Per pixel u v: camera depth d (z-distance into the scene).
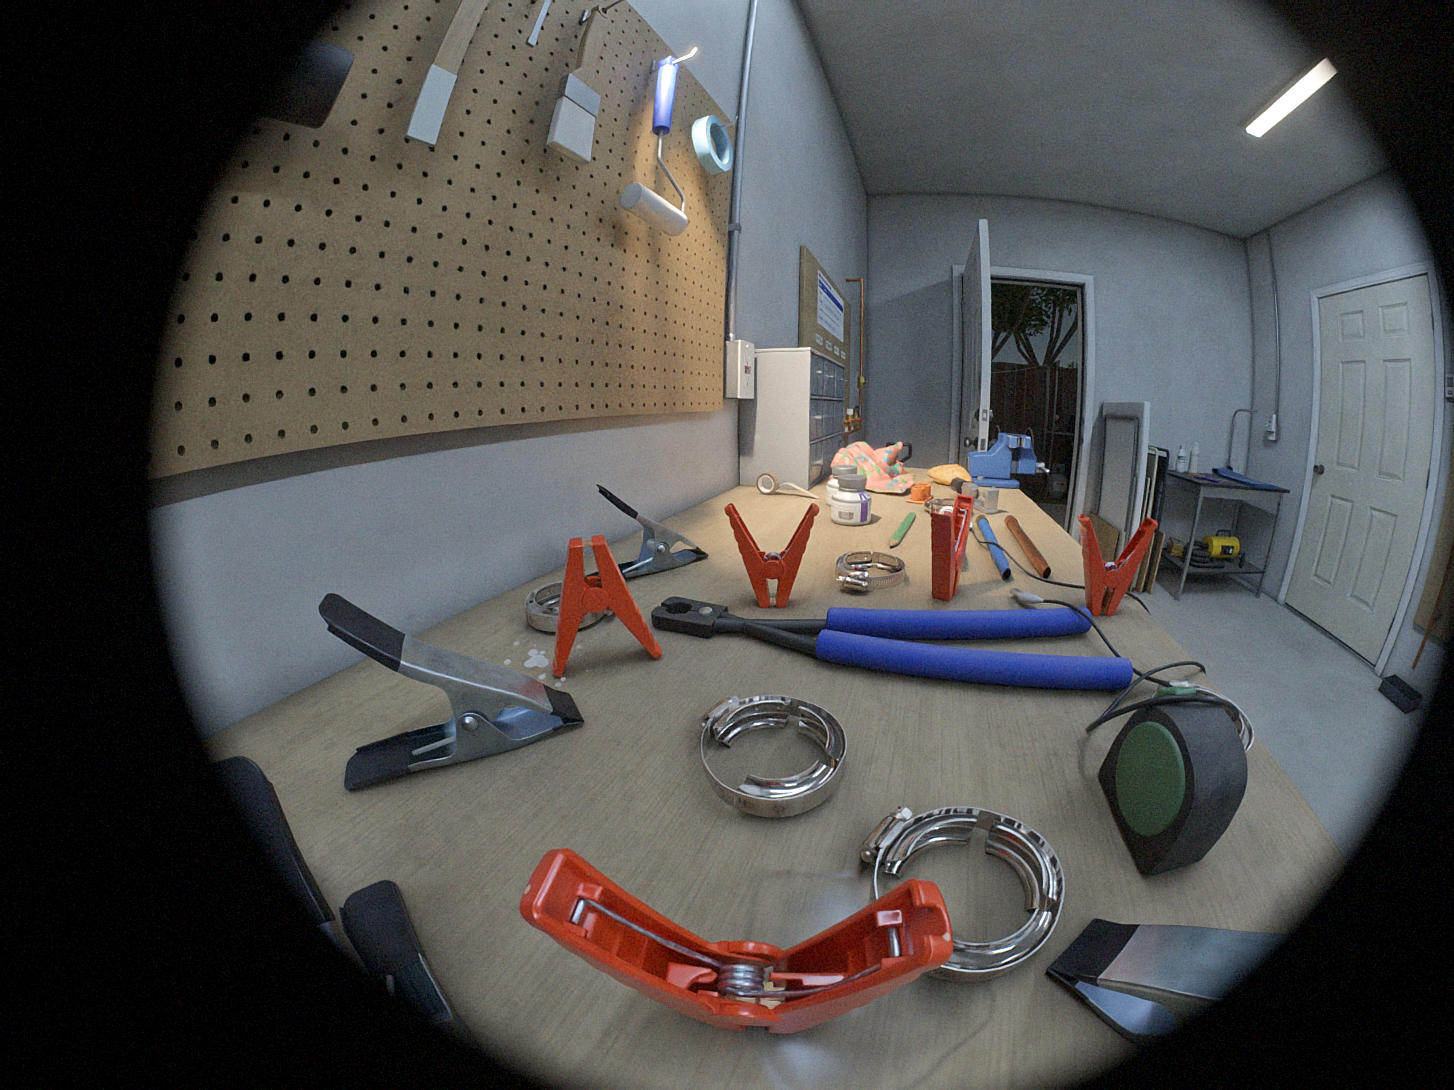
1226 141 1.011
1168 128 1.149
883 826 0.133
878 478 0.914
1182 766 0.095
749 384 0.819
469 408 0.283
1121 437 2.149
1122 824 0.116
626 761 0.177
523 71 0.229
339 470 0.184
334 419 0.165
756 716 0.217
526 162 0.279
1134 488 1.950
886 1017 0.059
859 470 0.905
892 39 1.105
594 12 0.241
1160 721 0.118
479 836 0.106
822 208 1.463
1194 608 1.811
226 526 0.092
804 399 0.846
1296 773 0.549
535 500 0.392
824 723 0.194
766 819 0.151
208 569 0.075
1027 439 0.906
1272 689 0.970
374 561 0.213
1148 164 1.509
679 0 0.417
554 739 0.181
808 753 0.195
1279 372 1.695
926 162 2.101
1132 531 1.971
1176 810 0.087
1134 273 2.195
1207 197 1.552
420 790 0.115
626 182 0.425
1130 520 1.982
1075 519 2.611
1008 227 2.406
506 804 0.129
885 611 0.314
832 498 0.639
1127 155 1.507
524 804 0.133
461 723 0.144
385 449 0.224
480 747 0.150
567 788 0.150
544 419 0.371
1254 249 1.715
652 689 0.241
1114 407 2.238
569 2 0.229
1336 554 1.152
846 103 1.587
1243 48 0.458
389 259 0.183
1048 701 0.221
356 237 0.151
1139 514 1.941
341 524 0.186
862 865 0.126
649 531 0.443
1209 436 2.207
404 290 0.218
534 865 0.103
